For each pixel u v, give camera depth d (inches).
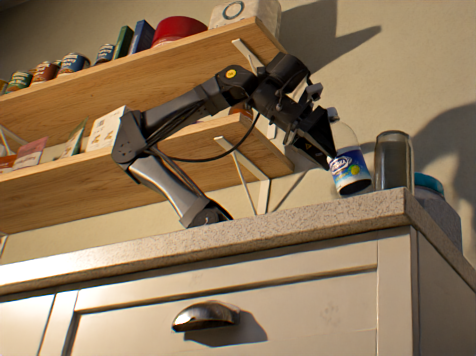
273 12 75.78
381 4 77.01
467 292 38.46
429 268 33.90
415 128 65.17
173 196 51.70
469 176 59.71
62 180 71.36
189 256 37.38
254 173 68.31
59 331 39.12
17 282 41.56
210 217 49.51
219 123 62.57
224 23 75.00
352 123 68.90
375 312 31.80
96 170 69.49
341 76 73.31
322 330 32.44
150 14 96.34
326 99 72.34
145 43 82.38
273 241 35.51
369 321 31.67
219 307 34.44
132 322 37.62
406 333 30.26
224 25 70.69
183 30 77.64
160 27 78.78
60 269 40.57
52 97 80.15
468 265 39.64
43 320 40.14
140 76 76.39
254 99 55.93
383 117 67.62
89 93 79.25
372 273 33.00
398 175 39.15
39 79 82.18
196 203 50.62
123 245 39.46
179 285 37.27
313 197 65.74
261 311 34.47
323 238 35.00
